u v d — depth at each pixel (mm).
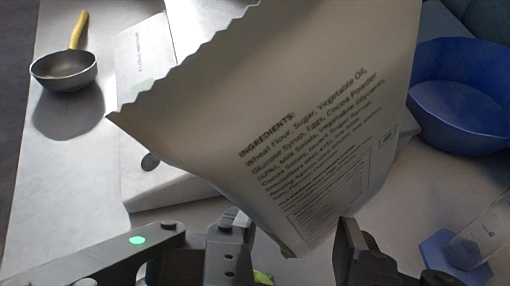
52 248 357
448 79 512
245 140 85
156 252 112
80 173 409
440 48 487
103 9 593
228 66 76
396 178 420
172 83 70
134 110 69
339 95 91
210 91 77
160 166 360
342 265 141
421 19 609
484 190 415
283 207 116
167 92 71
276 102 84
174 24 458
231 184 92
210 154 83
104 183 402
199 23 462
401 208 397
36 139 434
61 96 477
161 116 74
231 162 87
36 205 384
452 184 418
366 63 91
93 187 399
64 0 602
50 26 561
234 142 84
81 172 409
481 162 438
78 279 88
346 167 124
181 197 369
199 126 80
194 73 72
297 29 81
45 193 392
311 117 91
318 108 90
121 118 69
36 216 377
